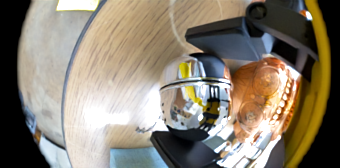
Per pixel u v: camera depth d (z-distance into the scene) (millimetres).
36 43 215
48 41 324
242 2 135
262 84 96
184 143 55
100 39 58
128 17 64
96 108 68
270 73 92
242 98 121
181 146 51
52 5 237
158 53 85
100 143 75
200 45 64
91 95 63
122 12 60
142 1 65
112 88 72
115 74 71
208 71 53
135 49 74
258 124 91
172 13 80
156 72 90
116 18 59
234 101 141
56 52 406
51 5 228
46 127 295
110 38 62
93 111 66
